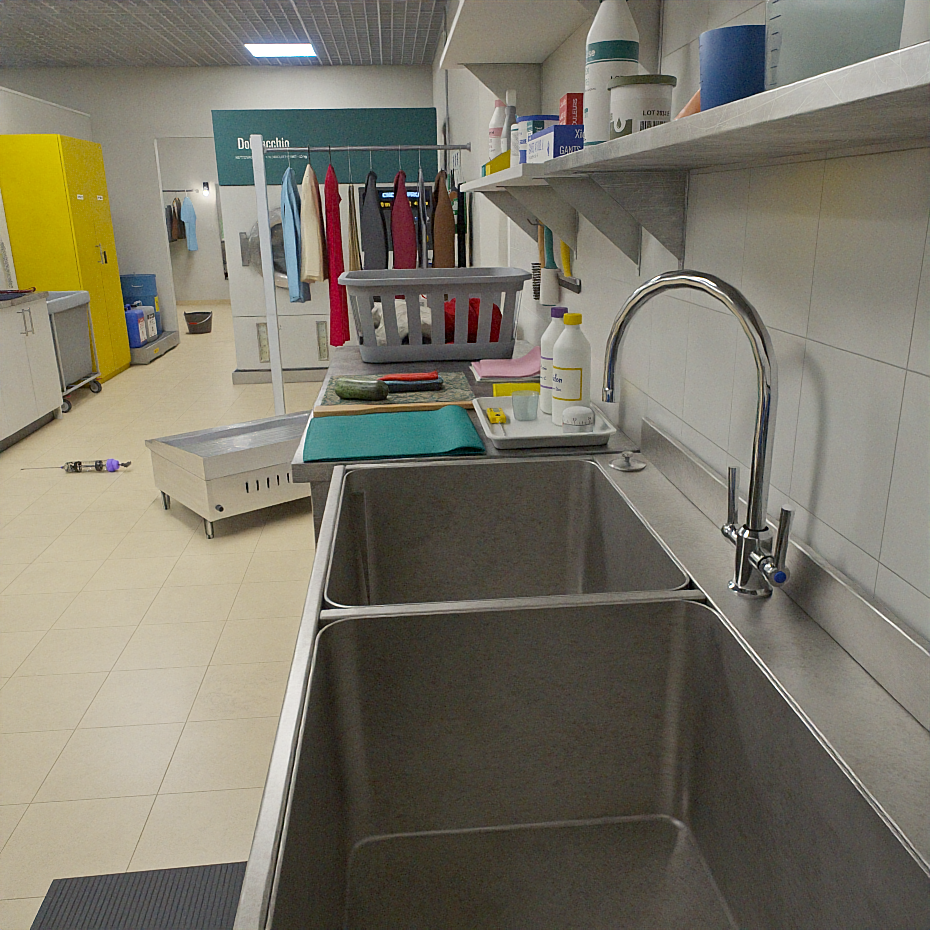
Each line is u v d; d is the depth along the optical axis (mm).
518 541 1589
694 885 964
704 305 1294
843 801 692
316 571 1091
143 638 2761
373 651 979
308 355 6815
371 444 1646
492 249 4540
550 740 1031
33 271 6483
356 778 1015
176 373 7342
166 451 3749
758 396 941
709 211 1258
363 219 4699
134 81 8183
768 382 929
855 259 867
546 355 1839
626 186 1342
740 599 991
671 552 1130
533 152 1653
